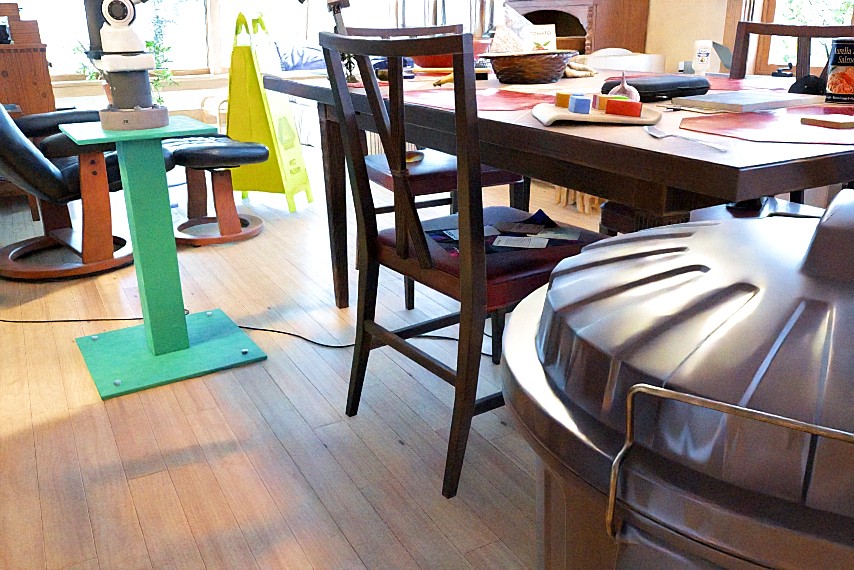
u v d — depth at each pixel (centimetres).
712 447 44.7
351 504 150.2
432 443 171.2
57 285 278.1
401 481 157.4
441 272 151.6
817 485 41.6
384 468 162.0
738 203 184.1
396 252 161.4
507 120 129.1
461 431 148.2
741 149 98.2
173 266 210.3
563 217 359.6
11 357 219.0
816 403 42.8
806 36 191.0
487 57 192.2
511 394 58.4
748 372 45.3
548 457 52.6
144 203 201.4
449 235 166.4
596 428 50.1
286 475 160.1
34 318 247.6
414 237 151.7
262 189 380.0
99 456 168.4
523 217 180.6
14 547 139.7
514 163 145.1
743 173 87.6
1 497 154.5
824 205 300.2
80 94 644.2
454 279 148.2
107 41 187.7
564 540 60.2
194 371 205.3
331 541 139.7
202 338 226.4
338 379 202.2
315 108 550.7
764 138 104.8
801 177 93.0
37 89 384.8
